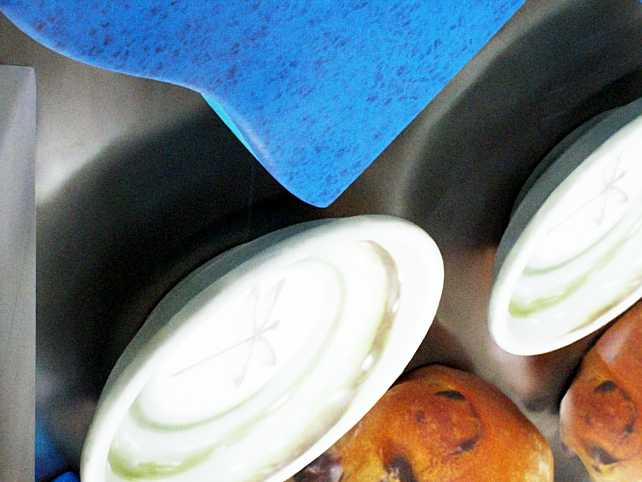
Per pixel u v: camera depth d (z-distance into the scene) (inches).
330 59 9.19
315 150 9.84
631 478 19.86
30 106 4.75
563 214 15.10
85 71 9.46
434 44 9.83
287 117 9.35
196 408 12.98
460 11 9.75
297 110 9.36
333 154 10.02
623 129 13.43
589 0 12.96
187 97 10.32
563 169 13.70
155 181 10.78
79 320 11.44
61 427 12.42
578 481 24.25
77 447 12.83
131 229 11.01
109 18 7.66
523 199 14.22
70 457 12.88
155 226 11.18
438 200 13.85
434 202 13.82
